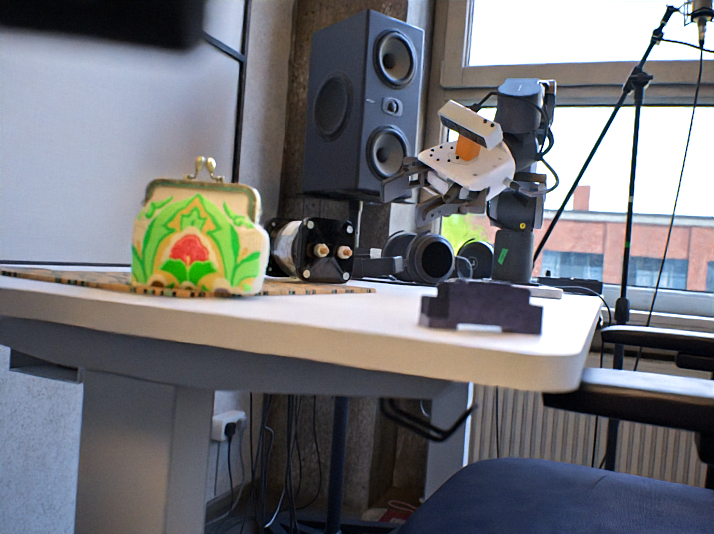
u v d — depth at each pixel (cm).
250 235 47.0
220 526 195.8
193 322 36.8
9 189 121.4
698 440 46.5
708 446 45.6
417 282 112.0
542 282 132.5
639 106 170.1
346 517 212.1
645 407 45.3
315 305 47.5
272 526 193.1
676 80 215.7
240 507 213.3
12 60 119.5
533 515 76.3
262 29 213.6
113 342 45.5
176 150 166.3
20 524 138.0
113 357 45.5
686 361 97.6
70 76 132.6
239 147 191.7
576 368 32.1
